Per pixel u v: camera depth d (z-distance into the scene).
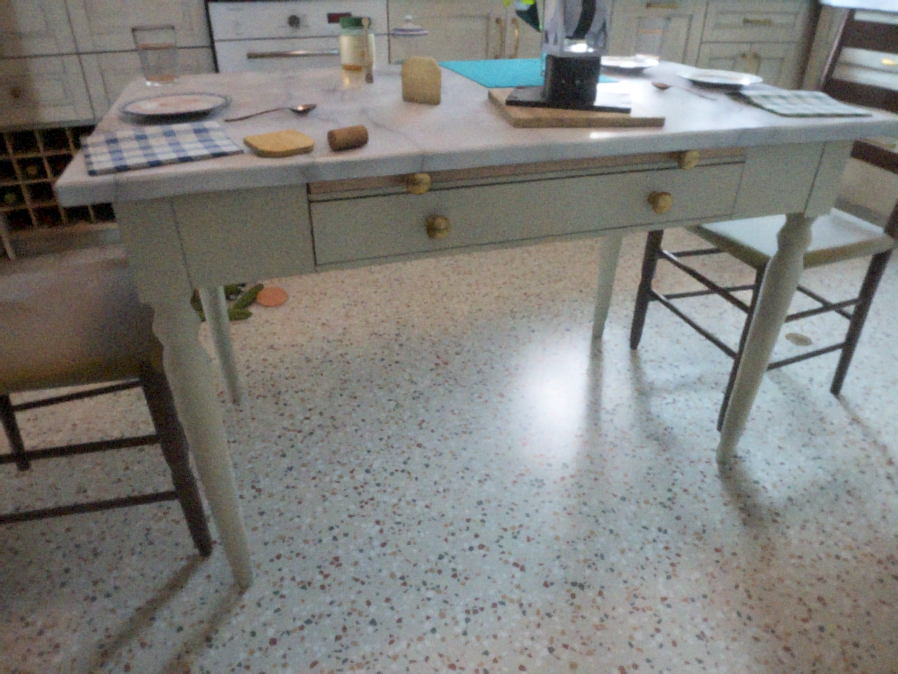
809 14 2.650
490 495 1.292
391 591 1.092
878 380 1.654
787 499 1.282
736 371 1.370
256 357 1.732
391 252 0.826
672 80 1.199
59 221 2.361
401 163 0.724
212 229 0.738
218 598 1.074
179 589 1.087
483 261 2.293
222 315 1.415
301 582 1.105
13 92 1.982
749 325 1.306
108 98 2.111
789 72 2.750
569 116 0.829
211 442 0.898
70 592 1.076
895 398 1.584
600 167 0.863
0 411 1.244
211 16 1.953
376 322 1.903
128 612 1.045
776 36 2.634
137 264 0.729
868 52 2.440
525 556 1.159
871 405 1.558
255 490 1.298
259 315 1.936
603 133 0.807
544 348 1.783
